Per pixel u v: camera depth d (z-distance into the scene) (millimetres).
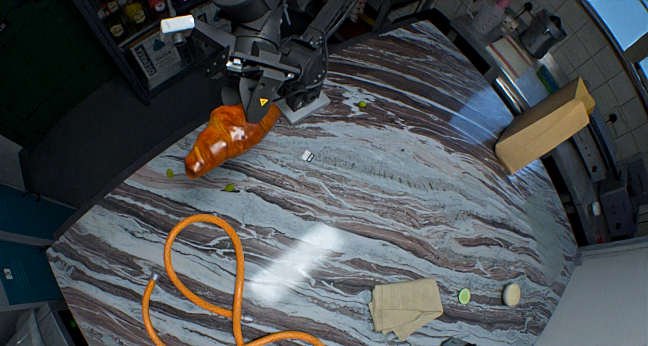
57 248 578
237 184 610
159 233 589
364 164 622
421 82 671
